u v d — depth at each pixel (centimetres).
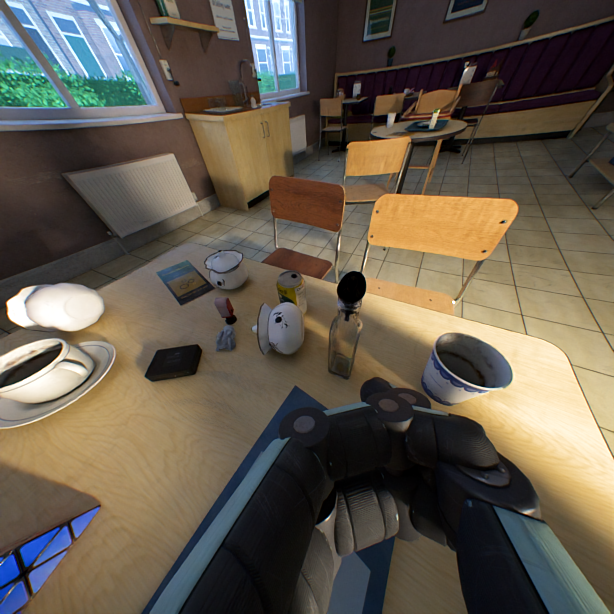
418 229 85.1
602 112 393.9
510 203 70.5
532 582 5.9
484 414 36.5
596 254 178.0
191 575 5.3
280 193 110.6
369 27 432.4
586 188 254.8
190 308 57.2
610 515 29.8
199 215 277.6
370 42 442.3
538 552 6.3
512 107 379.0
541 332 132.2
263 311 40.7
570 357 121.3
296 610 7.0
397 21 416.5
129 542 29.4
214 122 227.9
